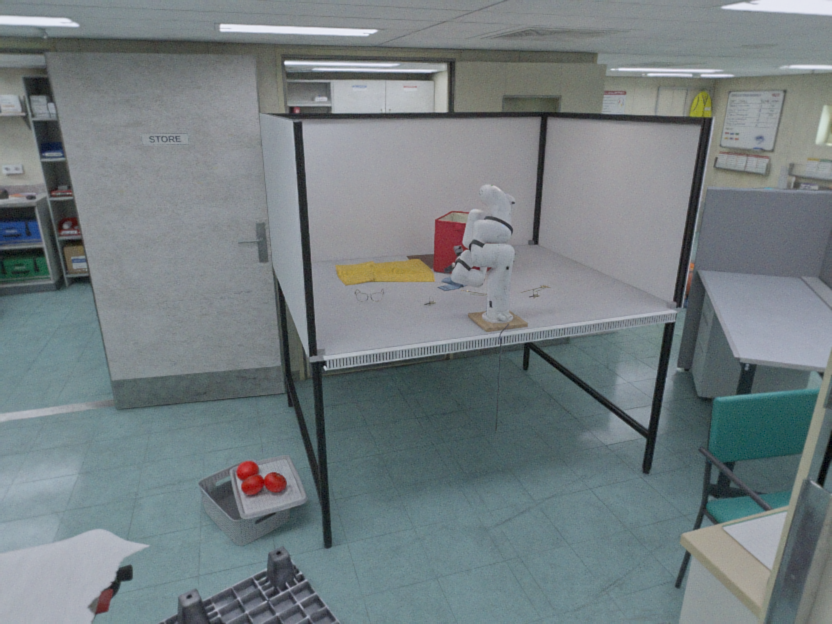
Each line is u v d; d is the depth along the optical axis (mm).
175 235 3209
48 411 3463
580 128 3149
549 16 2115
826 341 2635
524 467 2938
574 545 2423
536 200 3623
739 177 7560
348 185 3227
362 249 3375
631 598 2166
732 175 7661
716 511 1954
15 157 5634
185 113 3014
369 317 2467
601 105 3724
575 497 2716
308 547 2412
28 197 5364
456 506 2656
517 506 2656
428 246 3502
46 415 3422
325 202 3217
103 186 3051
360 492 2750
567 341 4425
